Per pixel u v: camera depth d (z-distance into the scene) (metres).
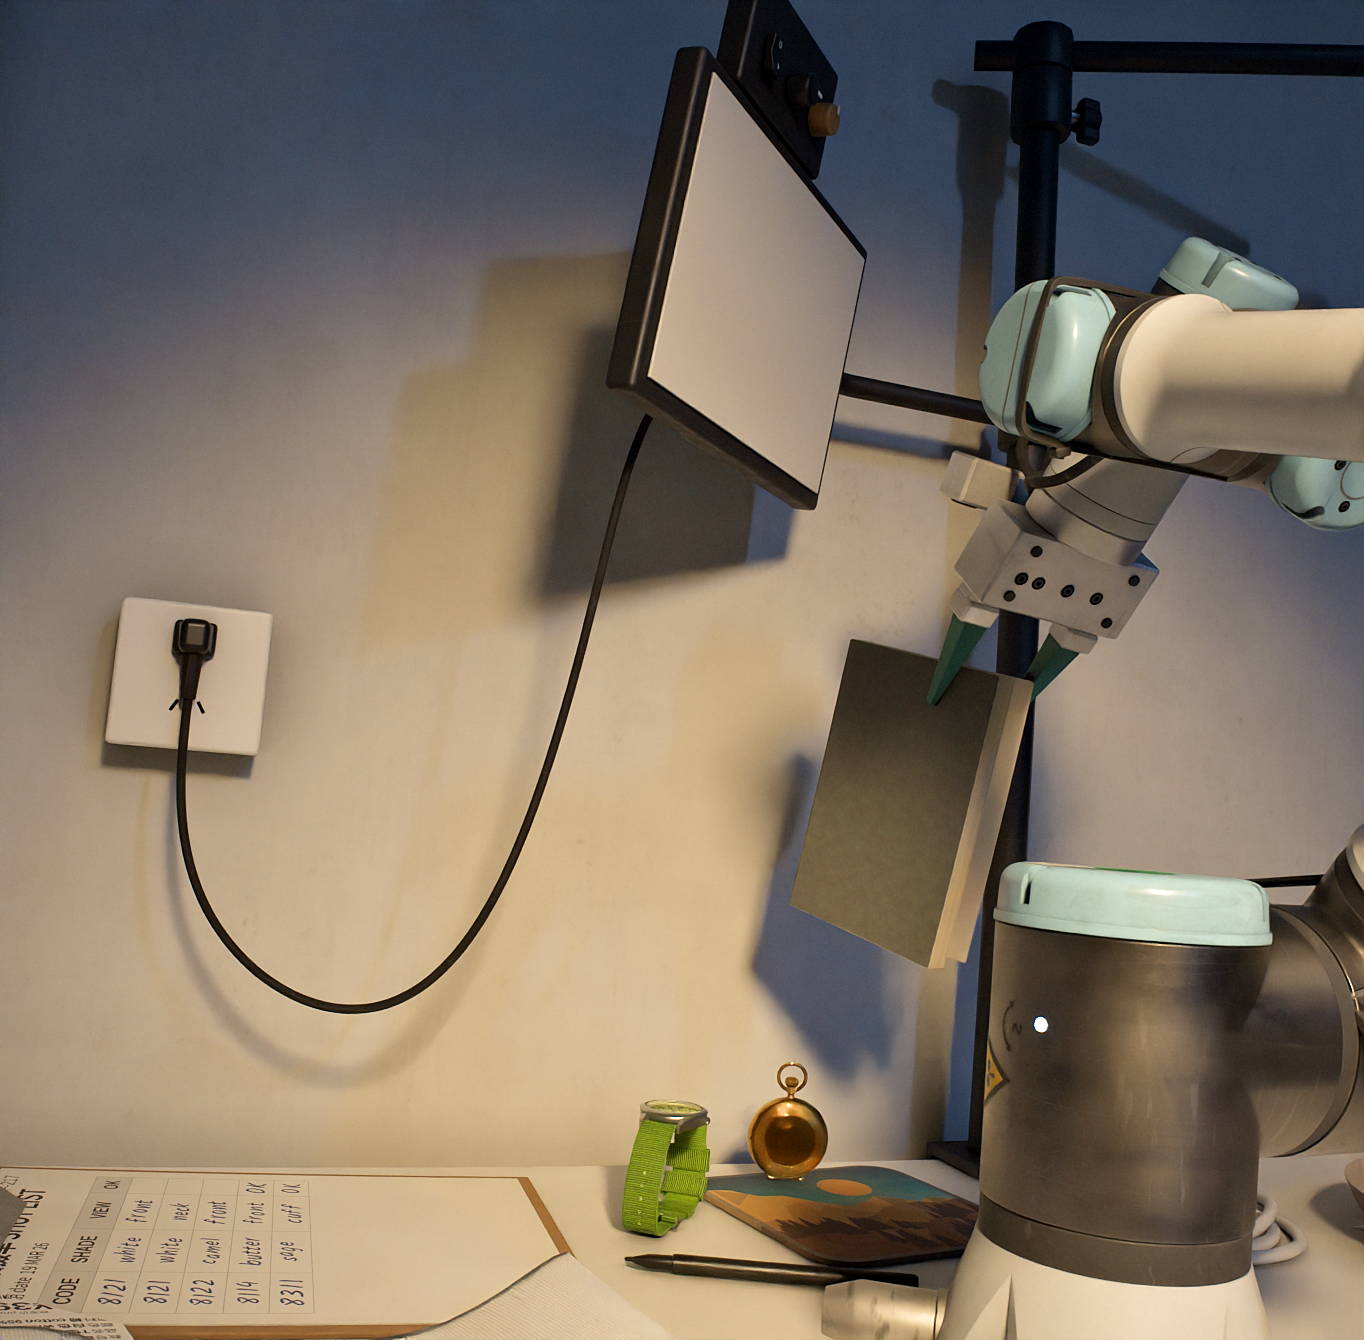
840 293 0.843
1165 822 1.034
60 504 0.786
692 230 0.665
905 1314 0.448
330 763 0.828
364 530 0.846
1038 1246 0.416
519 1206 0.714
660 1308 0.593
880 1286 0.458
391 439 0.855
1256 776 1.067
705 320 0.692
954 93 1.019
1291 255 1.122
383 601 0.846
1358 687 1.111
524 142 0.900
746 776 0.920
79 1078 0.767
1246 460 0.542
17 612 0.774
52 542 0.783
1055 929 0.425
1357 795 1.102
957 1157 0.876
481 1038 0.846
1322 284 1.131
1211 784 1.052
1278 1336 0.605
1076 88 1.059
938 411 0.919
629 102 0.928
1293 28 1.145
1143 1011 0.409
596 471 0.900
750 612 0.930
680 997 0.892
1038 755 0.999
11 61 0.794
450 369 0.872
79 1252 0.586
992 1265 0.428
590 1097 0.867
